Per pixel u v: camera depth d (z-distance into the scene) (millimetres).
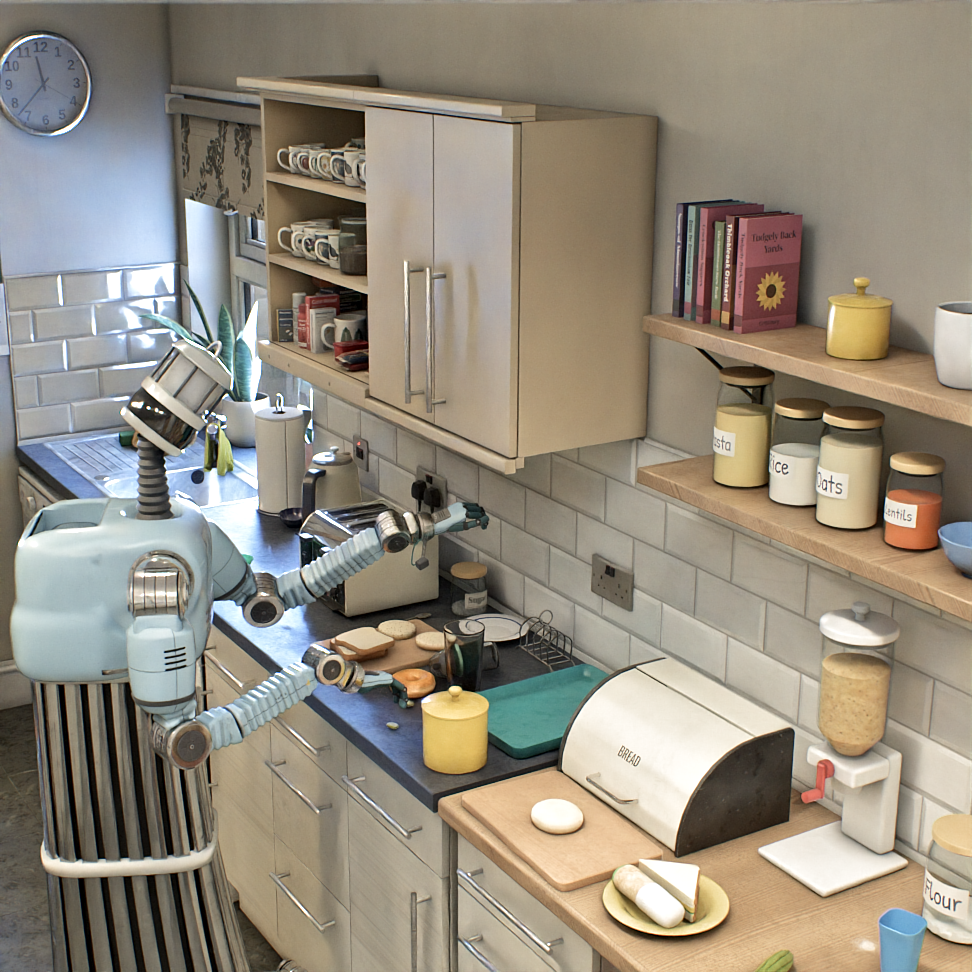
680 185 3075
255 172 4741
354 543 3439
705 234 2770
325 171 3740
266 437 4560
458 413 3276
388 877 3295
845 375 2460
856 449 2571
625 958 2510
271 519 4595
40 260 5226
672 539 3256
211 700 4082
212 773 4162
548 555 3687
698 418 3135
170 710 2907
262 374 8642
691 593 3231
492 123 2997
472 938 3000
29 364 5288
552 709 3365
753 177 2891
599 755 2991
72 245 5268
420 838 3134
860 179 2663
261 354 4095
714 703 2958
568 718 3323
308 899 3704
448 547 4094
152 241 5406
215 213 5418
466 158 3097
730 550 3104
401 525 3419
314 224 4001
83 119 5180
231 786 4049
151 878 3206
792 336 2714
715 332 2746
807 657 2950
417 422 3415
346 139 4065
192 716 2946
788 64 2770
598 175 3063
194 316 5475
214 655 4011
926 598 2383
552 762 3148
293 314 4041
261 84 3809
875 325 2517
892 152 2593
